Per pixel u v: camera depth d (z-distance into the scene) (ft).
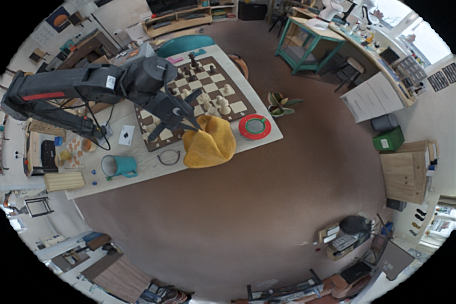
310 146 3.794
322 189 3.576
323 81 4.219
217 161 1.260
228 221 3.407
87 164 1.240
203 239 3.268
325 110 4.004
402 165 2.502
